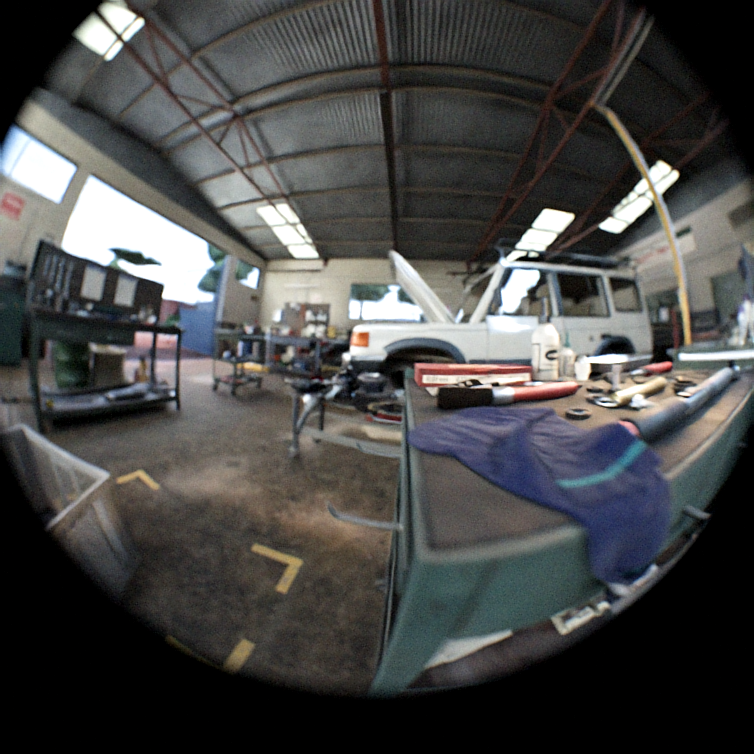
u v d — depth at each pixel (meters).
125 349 3.281
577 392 0.280
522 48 1.192
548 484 0.081
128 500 0.388
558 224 4.172
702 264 1.365
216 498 0.706
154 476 0.643
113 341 1.013
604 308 1.892
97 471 0.233
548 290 2.262
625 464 0.064
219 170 3.487
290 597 0.294
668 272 2.289
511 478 0.101
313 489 0.995
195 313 5.468
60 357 0.709
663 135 1.077
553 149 2.502
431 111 2.460
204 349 5.153
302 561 0.476
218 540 0.454
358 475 1.198
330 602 0.302
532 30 0.907
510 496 0.088
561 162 2.671
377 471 1.260
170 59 1.047
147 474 0.626
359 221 5.028
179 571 0.222
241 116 2.462
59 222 1.095
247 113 2.442
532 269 2.101
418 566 0.066
